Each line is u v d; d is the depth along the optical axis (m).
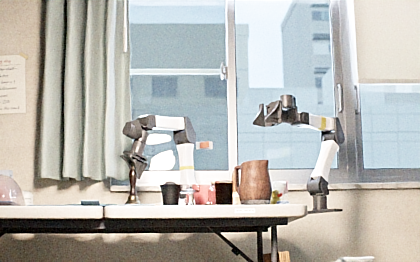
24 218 2.826
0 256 3.616
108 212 2.827
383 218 3.778
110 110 3.596
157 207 2.839
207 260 3.681
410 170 3.945
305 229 3.742
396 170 3.940
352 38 4.058
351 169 3.885
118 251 3.660
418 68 3.957
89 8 3.671
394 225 3.775
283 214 2.866
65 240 3.653
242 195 2.961
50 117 3.602
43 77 3.676
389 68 3.945
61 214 2.809
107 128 3.567
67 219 2.873
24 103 3.762
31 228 3.395
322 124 3.441
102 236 3.669
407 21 4.002
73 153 3.572
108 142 3.557
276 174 3.863
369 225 3.767
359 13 3.991
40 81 3.790
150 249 3.673
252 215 2.859
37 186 3.692
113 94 3.637
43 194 3.686
